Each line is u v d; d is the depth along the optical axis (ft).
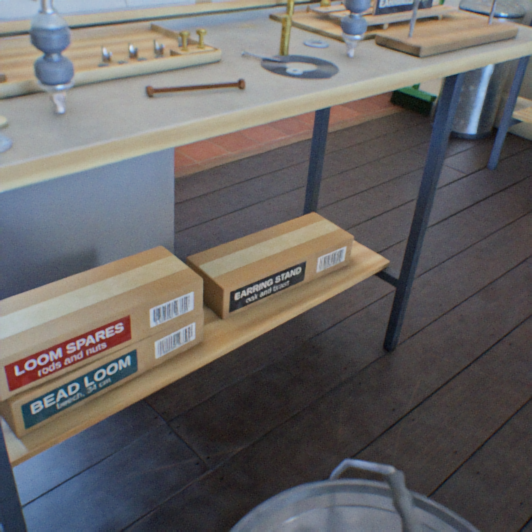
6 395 2.855
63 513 3.442
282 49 2.489
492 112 8.687
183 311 3.397
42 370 2.928
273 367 4.556
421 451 4.006
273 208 6.612
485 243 6.337
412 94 9.385
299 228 4.407
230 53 2.489
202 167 7.316
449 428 4.190
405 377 4.575
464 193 7.288
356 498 2.159
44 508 3.459
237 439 3.971
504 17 7.883
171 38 2.555
